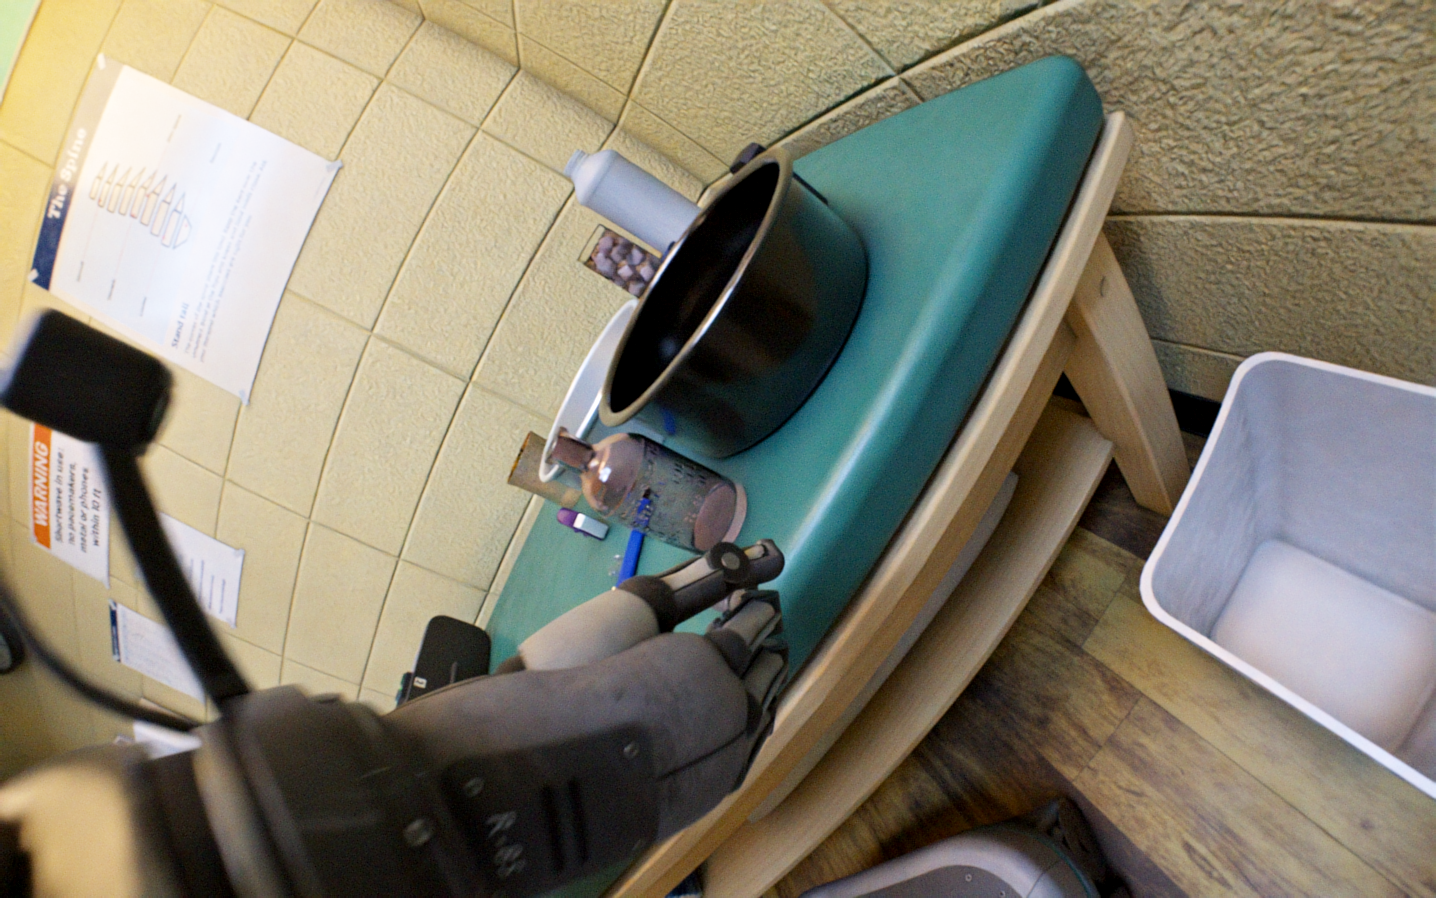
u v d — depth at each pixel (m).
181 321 0.545
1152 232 0.286
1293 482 0.265
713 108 0.525
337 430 0.722
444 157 0.636
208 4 0.370
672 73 0.482
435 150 0.627
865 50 0.309
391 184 0.621
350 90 0.536
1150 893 0.294
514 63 0.607
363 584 0.826
